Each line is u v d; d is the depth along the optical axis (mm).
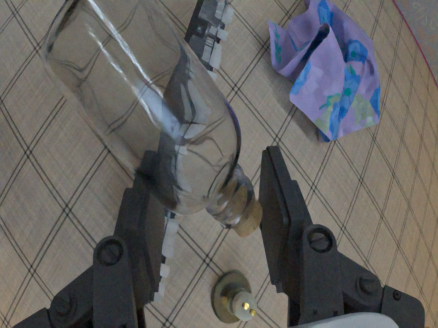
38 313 66
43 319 65
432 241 435
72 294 71
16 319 207
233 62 332
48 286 228
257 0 361
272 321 299
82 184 257
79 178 257
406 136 436
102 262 78
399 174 412
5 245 216
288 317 88
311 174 344
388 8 495
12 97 240
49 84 258
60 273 235
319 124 315
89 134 267
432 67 520
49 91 257
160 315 262
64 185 251
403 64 475
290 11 378
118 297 67
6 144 232
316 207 339
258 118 331
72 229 247
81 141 263
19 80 245
